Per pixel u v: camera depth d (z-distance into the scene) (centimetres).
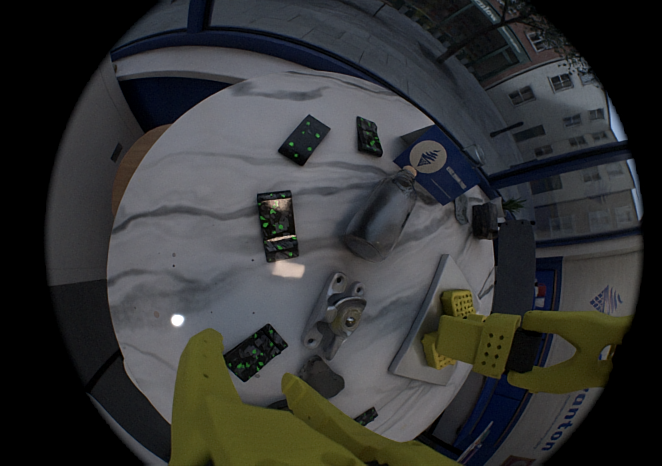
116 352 14.4
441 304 19.8
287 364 12.5
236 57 27.4
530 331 7.9
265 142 13.3
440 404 22.0
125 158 20.7
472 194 29.0
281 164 13.9
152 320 7.9
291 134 13.8
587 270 65.8
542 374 5.3
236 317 11.3
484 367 9.7
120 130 21.9
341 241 15.8
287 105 14.4
